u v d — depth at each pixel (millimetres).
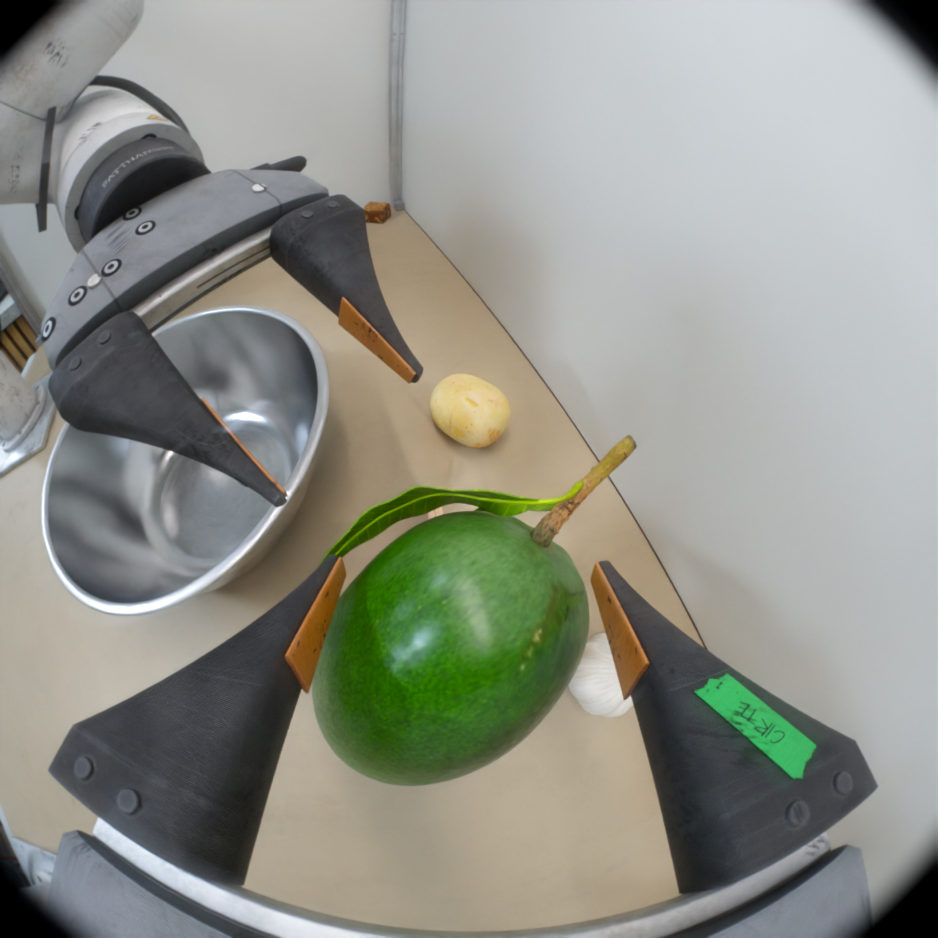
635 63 116
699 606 245
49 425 288
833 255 89
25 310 313
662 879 133
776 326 135
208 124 319
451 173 386
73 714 145
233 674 51
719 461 200
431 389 358
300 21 232
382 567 91
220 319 262
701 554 234
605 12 100
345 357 373
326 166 491
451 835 165
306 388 273
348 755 80
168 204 83
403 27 292
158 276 81
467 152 332
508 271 363
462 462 317
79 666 172
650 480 270
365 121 443
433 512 276
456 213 419
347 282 109
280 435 312
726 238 140
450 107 315
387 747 72
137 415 72
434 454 319
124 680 181
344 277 109
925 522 73
